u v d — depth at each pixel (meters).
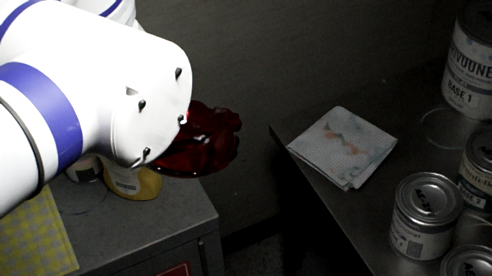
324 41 1.671
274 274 2.092
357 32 1.700
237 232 2.079
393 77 1.497
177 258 1.182
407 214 1.128
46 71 0.477
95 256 1.109
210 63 1.556
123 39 0.501
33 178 0.457
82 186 1.202
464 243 1.223
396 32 1.765
